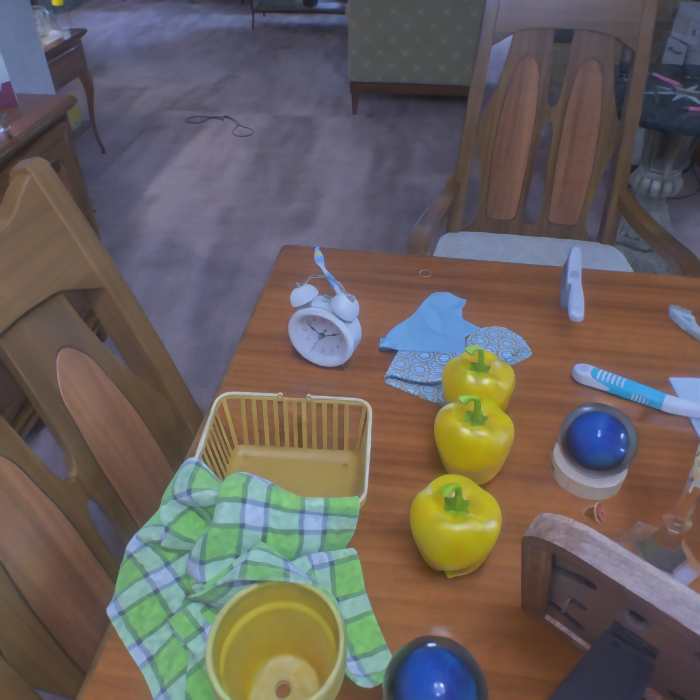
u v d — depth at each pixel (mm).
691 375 827
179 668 521
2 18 2077
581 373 805
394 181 2985
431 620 569
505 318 922
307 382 814
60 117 1661
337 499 568
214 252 2478
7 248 562
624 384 785
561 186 1566
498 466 647
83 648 627
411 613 574
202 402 1828
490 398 682
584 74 1443
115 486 690
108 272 677
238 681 496
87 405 651
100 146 3201
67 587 610
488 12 1410
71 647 609
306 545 573
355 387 807
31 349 588
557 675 532
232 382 814
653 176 2071
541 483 689
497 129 1523
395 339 843
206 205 2788
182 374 1922
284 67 4414
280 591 501
